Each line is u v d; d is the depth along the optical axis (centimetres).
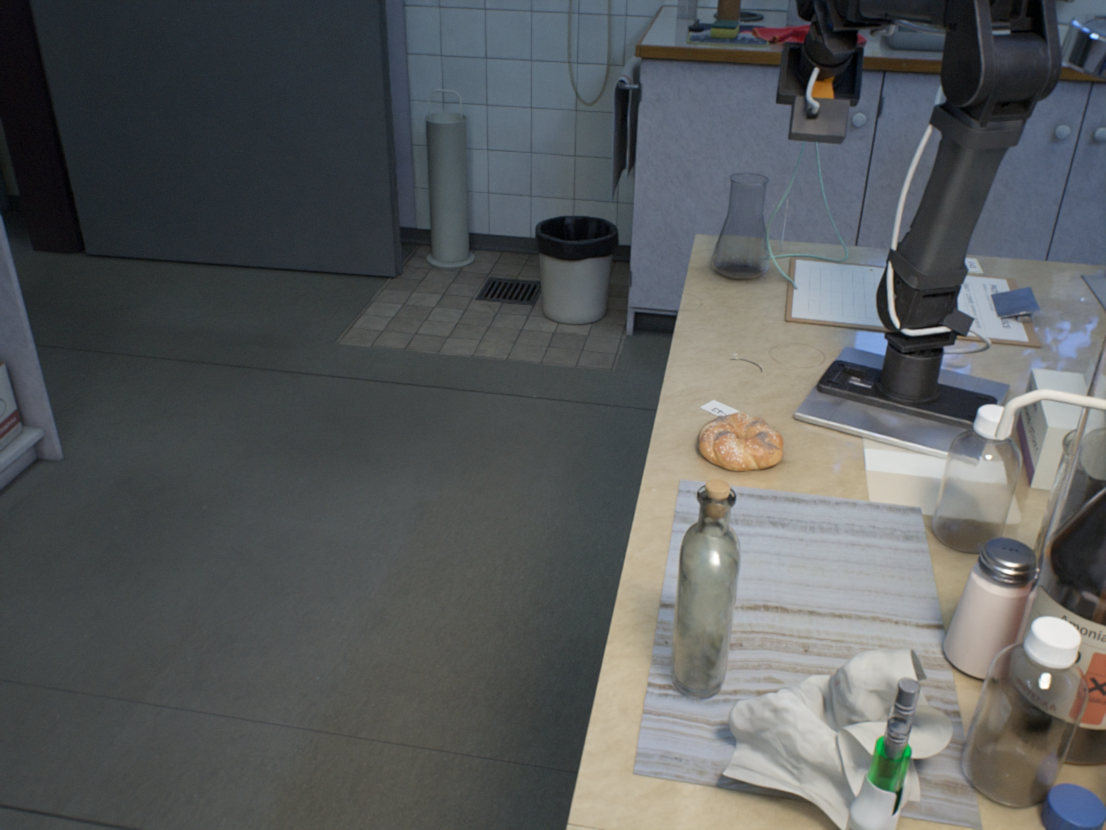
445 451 263.5
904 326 113.9
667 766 74.6
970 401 117.7
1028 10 99.5
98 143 350.8
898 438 112.5
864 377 122.3
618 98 305.5
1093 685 71.3
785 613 88.9
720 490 73.5
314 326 325.4
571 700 190.6
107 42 333.3
